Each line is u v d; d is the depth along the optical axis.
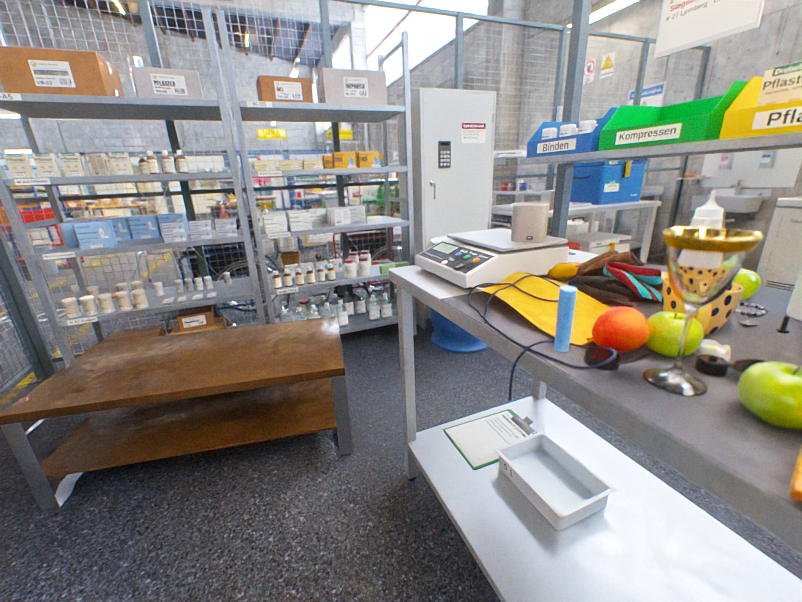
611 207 2.887
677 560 0.911
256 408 1.670
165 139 18.787
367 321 2.646
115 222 2.093
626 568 0.898
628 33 4.480
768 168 3.480
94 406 1.280
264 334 1.793
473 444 1.329
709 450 0.368
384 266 2.523
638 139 0.828
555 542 0.969
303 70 20.263
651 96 4.342
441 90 2.350
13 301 2.172
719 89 3.736
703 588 0.848
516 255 0.929
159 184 14.236
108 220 1.919
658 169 3.977
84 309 1.933
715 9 0.816
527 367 0.602
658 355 0.558
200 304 2.119
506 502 1.093
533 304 0.720
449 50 8.023
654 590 0.849
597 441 1.322
